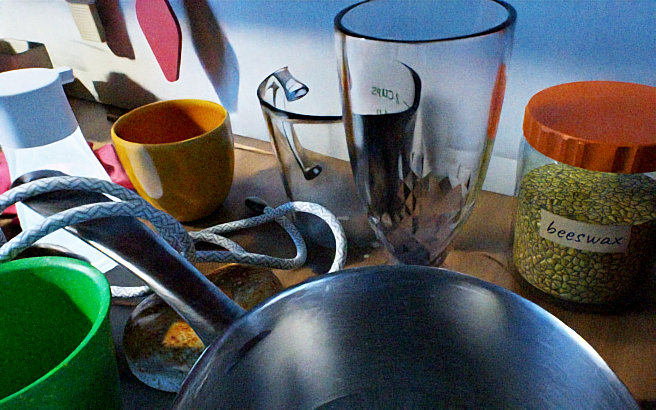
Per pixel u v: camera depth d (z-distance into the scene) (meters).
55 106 0.344
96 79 0.665
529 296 0.358
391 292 0.262
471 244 0.407
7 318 0.254
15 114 0.332
